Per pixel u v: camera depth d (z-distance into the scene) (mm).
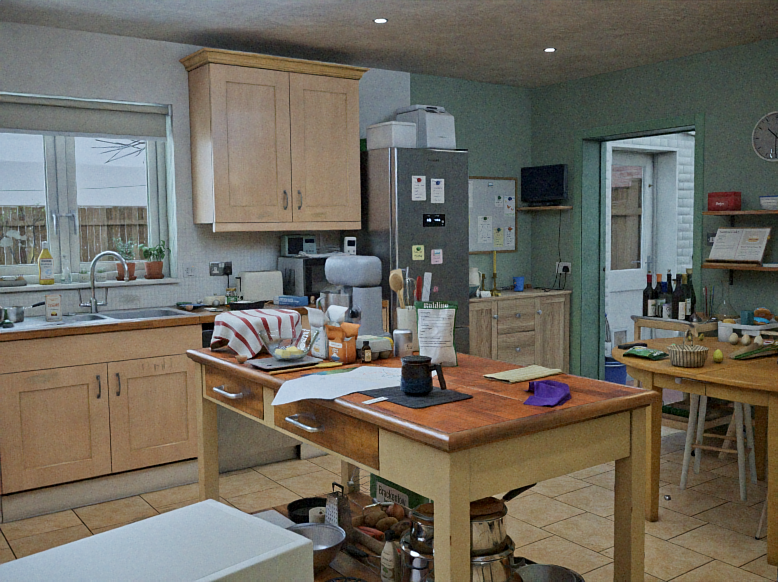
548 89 6093
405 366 2126
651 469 3511
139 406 3942
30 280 4298
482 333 5490
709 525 3492
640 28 4357
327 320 2728
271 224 4601
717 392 3206
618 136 5682
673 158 6945
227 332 2844
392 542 2525
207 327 4302
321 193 4792
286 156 4629
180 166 4600
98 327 3778
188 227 4647
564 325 5973
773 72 4638
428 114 4974
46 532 3524
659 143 6758
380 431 1999
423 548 2352
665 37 4579
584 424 2040
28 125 4152
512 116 6137
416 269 4825
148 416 3972
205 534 1545
